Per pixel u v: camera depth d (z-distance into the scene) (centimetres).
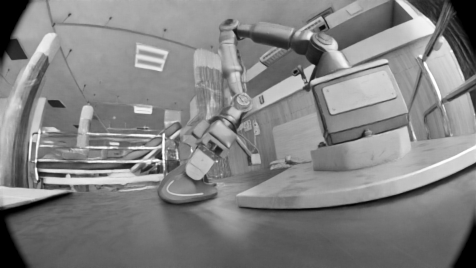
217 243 8.3
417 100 36.7
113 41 114.1
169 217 13.5
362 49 60.1
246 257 6.4
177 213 15.1
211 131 22.6
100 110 266.2
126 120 377.6
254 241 8.2
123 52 141.1
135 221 11.1
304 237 7.4
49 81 87.7
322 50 25.5
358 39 79.9
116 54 137.8
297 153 97.3
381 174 9.3
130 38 124.1
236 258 6.4
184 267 5.3
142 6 88.3
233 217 13.5
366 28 64.5
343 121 18.3
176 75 239.1
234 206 17.4
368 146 14.6
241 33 34.6
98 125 346.8
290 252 6.2
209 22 141.1
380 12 43.3
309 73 96.1
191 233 9.9
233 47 33.3
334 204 10.2
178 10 111.7
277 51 107.8
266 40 32.4
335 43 24.4
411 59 34.6
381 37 46.4
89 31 77.2
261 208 15.3
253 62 240.6
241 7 124.1
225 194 25.9
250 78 150.9
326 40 24.4
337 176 15.2
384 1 32.8
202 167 23.0
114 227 8.5
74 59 96.5
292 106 114.0
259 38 32.7
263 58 119.5
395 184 6.8
